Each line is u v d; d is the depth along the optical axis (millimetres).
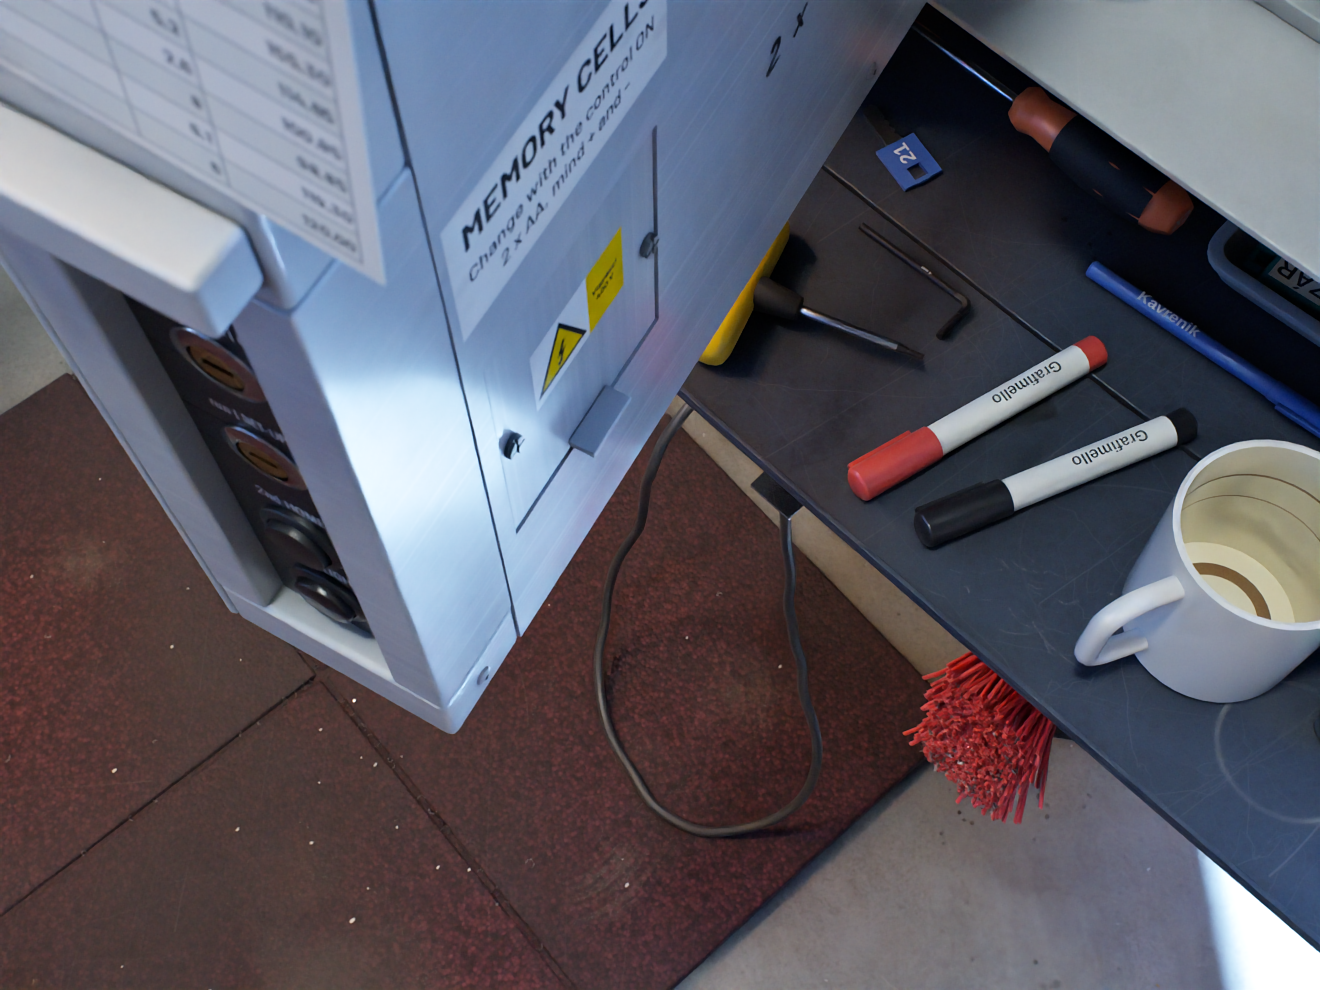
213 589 1845
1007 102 871
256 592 533
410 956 1676
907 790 1771
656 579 1852
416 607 459
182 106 265
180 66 254
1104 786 1775
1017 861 1740
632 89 426
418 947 1680
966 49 886
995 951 1701
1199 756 721
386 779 1753
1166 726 726
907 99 872
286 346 331
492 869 1713
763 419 791
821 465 780
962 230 837
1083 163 829
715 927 1689
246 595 541
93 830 1730
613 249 473
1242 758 721
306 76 236
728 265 597
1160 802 708
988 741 1087
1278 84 685
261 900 1700
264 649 1815
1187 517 728
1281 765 719
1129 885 1730
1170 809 707
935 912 1717
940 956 1698
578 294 463
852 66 630
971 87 876
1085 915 1717
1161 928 1712
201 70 251
